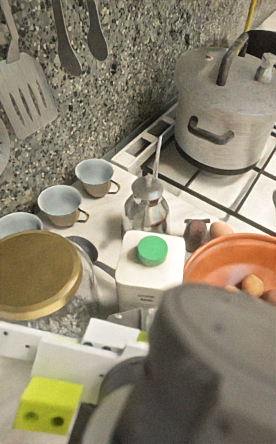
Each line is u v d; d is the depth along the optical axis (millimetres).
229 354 65
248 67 618
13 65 368
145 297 342
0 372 415
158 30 637
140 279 323
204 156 661
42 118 431
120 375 174
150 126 748
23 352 197
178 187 675
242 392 56
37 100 413
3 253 291
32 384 175
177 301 80
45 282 283
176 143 706
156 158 520
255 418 51
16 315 268
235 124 588
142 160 703
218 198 729
